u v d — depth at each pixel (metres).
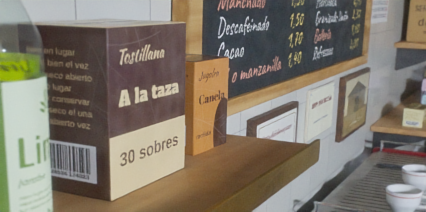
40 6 0.628
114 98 0.493
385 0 2.063
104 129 0.495
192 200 0.517
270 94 1.152
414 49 2.338
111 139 0.497
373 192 1.601
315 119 1.517
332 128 1.702
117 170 0.511
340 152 1.820
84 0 0.688
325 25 1.432
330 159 1.730
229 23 0.975
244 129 1.148
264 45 1.118
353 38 1.678
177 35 0.564
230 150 0.684
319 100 1.524
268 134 1.217
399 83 2.537
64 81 0.502
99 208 0.495
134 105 0.519
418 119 2.112
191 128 0.651
